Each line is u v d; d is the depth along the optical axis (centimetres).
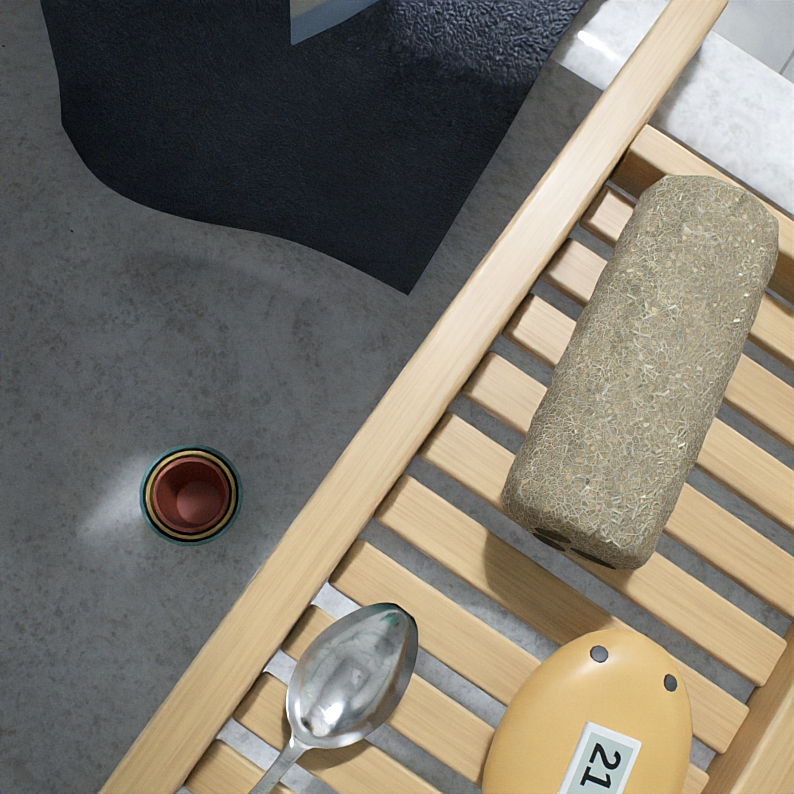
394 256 68.4
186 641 78.1
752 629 37.5
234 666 33.8
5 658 76.7
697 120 43.7
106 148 66.4
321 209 67.1
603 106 39.6
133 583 78.8
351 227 67.6
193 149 64.7
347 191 62.6
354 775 35.3
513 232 38.0
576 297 40.2
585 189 38.7
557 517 32.5
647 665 34.4
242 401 82.7
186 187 68.6
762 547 38.2
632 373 33.3
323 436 82.5
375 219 64.5
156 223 83.3
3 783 74.6
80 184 78.9
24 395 81.4
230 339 83.7
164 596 78.7
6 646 76.9
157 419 81.8
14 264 80.7
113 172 68.9
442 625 36.7
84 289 83.8
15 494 79.6
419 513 37.6
